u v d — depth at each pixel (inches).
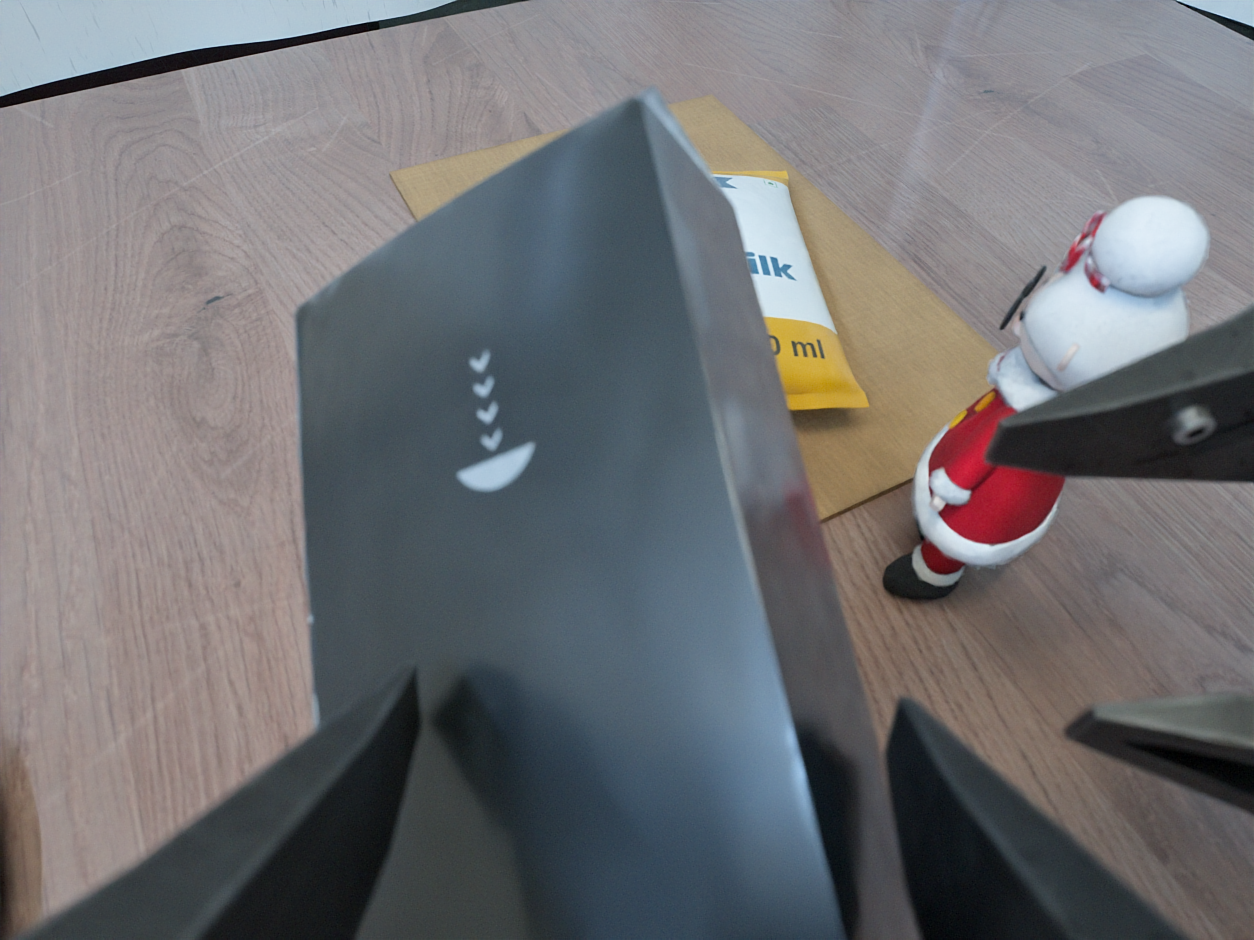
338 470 4.71
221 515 11.80
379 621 4.31
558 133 18.16
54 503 11.82
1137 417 4.67
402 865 3.98
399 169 17.08
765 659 3.24
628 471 3.66
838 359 12.45
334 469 4.73
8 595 10.88
